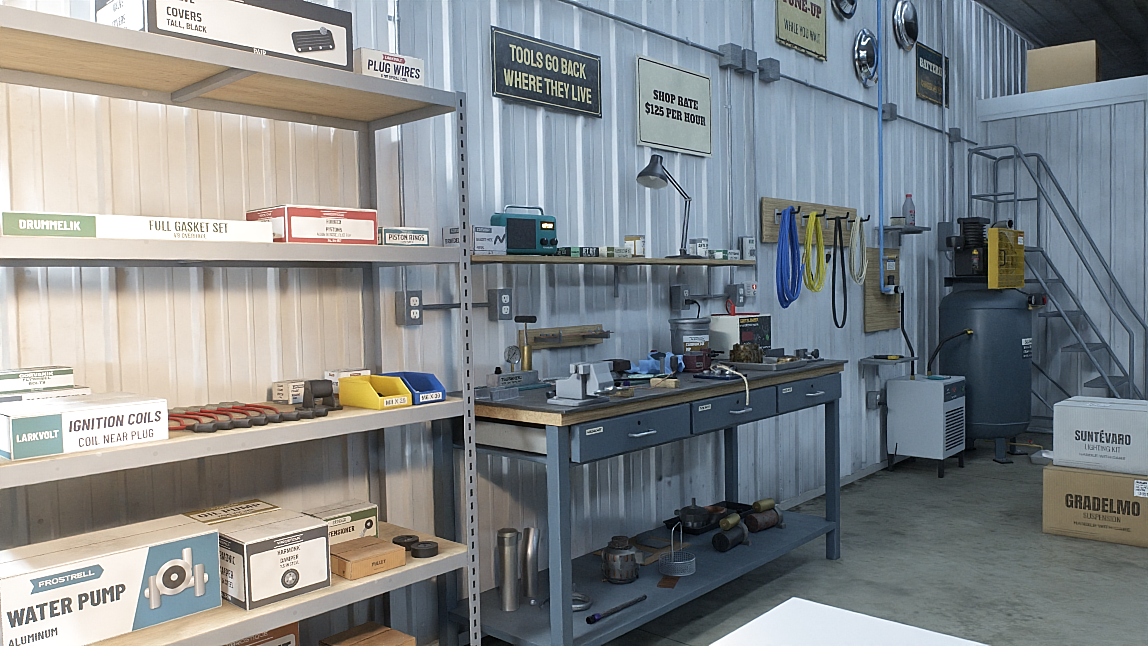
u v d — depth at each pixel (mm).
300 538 2089
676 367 3141
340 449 2693
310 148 2601
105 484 2179
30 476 1616
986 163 7208
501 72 3150
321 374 2637
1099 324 6697
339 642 2398
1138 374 6533
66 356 2109
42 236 1658
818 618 1349
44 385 1935
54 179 2083
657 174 3600
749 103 4488
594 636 2673
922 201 6330
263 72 1956
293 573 2076
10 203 1998
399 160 2807
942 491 5137
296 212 2051
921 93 6236
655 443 2811
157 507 2277
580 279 3515
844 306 5095
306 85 2222
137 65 1985
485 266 3132
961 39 6931
